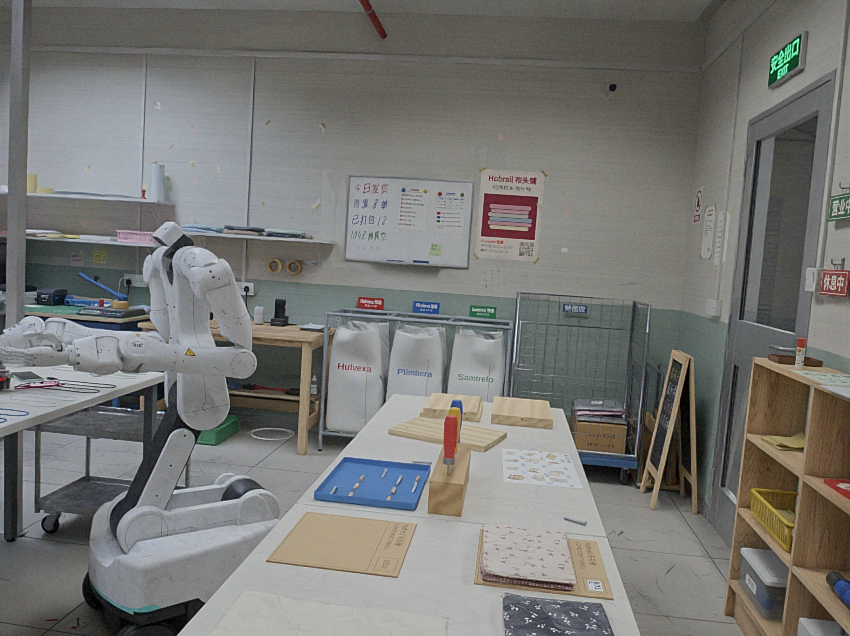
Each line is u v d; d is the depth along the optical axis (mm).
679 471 3965
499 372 4243
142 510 2057
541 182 4531
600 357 4576
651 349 4532
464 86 4542
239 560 2109
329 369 4378
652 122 4419
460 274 4643
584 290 4554
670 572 2940
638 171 4453
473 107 4546
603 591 1111
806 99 2727
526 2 4217
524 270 4590
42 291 4681
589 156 4483
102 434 2795
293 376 4838
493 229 4592
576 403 4313
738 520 2551
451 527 1346
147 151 4836
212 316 4724
